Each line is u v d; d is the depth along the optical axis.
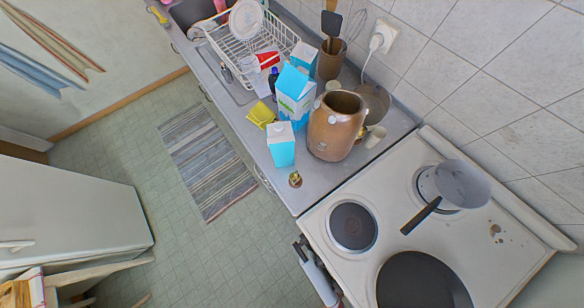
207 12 1.252
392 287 0.514
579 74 0.353
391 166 0.656
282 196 0.640
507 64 0.424
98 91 1.791
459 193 0.593
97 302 1.338
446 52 0.508
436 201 0.513
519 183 0.540
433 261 0.511
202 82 0.869
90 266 1.087
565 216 0.494
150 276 1.376
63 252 0.859
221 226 1.473
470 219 0.575
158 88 2.085
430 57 0.547
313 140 0.587
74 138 1.909
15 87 1.448
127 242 1.199
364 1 0.616
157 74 1.987
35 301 0.715
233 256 1.385
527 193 0.537
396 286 0.514
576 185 0.443
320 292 0.651
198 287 1.326
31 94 1.532
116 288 1.363
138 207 1.489
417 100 0.658
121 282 1.375
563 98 0.385
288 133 0.502
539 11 0.350
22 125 1.651
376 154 0.672
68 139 1.910
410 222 0.483
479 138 0.561
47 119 1.725
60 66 1.505
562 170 0.448
